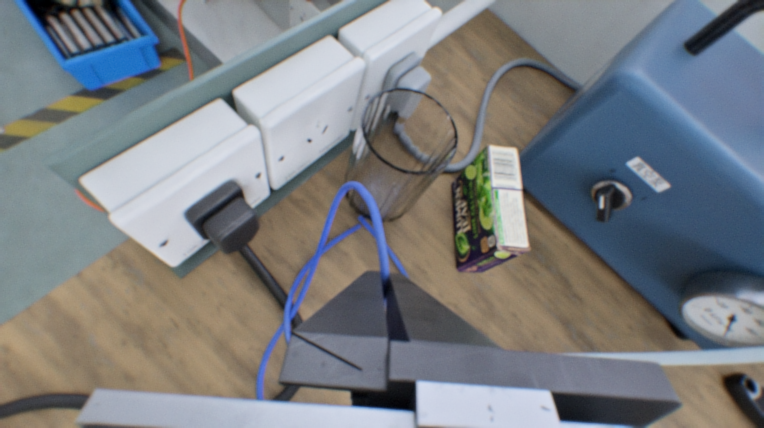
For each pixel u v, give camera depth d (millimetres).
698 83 231
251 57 199
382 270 154
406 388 59
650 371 62
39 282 907
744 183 214
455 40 409
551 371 61
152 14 1270
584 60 432
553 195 315
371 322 77
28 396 208
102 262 241
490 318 298
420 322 81
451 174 341
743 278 242
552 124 296
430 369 59
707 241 249
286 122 211
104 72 1095
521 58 415
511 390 58
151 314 238
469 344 69
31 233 940
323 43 234
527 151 310
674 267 281
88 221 984
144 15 1260
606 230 301
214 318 246
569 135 267
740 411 328
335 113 256
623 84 222
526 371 60
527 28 452
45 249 935
